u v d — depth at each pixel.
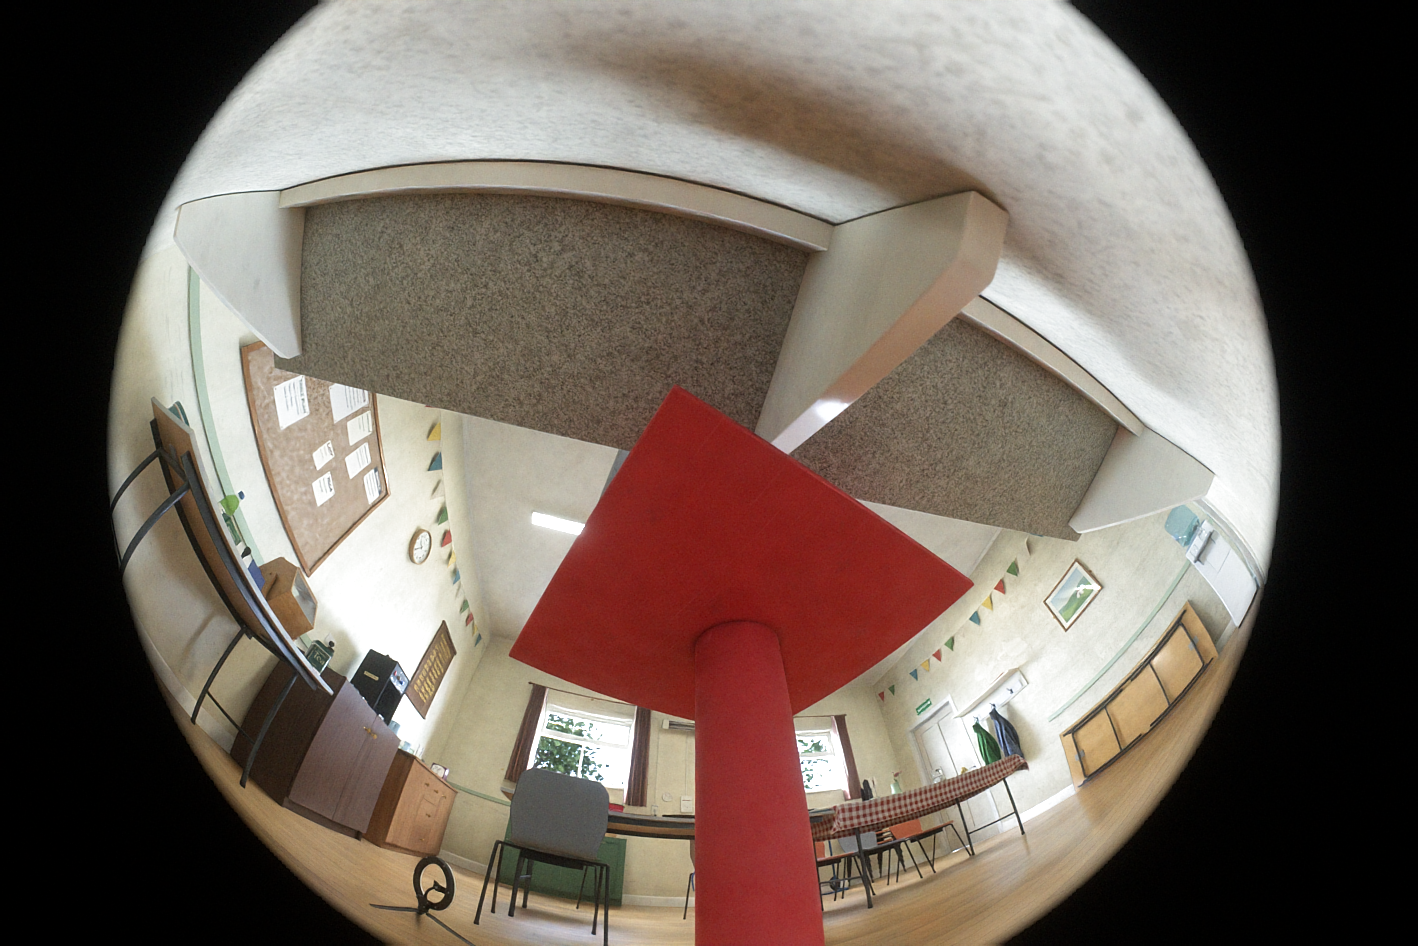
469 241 0.400
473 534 3.567
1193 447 0.249
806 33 0.072
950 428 0.521
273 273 0.316
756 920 0.134
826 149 0.170
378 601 1.938
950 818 2.388
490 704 3.535
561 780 1.041
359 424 1.621
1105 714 1.353
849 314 0.283
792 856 0.194
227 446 0.718
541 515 3.386
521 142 0.244
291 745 0.620
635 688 0.551
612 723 3.875
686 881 2.148
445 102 0.143
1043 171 0.084
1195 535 0.916
